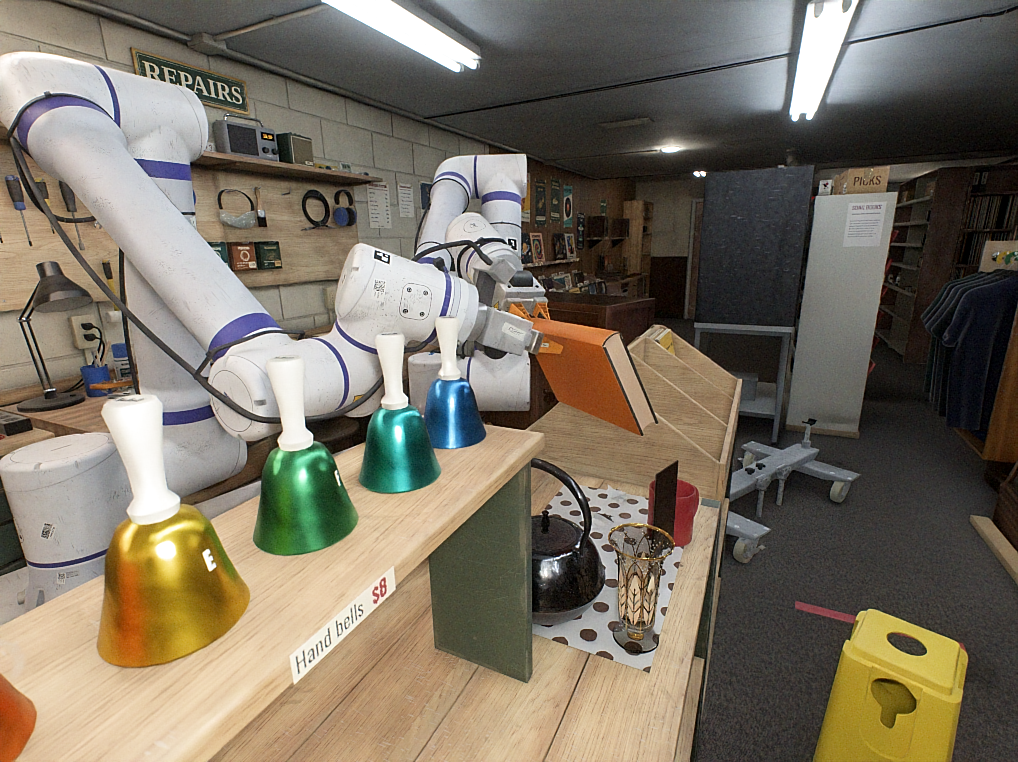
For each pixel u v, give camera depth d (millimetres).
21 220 1650
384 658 689
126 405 253
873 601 2000
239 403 561
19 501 794
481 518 611
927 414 4062
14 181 1596
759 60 2351
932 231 5345
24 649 274
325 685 649
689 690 1068
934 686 542
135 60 1910
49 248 1721
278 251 2464
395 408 444
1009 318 2477
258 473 1802
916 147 4948
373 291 621
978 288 2515
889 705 671
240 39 2053
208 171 2178
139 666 258
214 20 1878
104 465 845
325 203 2717
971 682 1629
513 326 716
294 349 609
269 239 2477
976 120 3819
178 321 911
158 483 269
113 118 760
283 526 351
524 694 630
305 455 358
